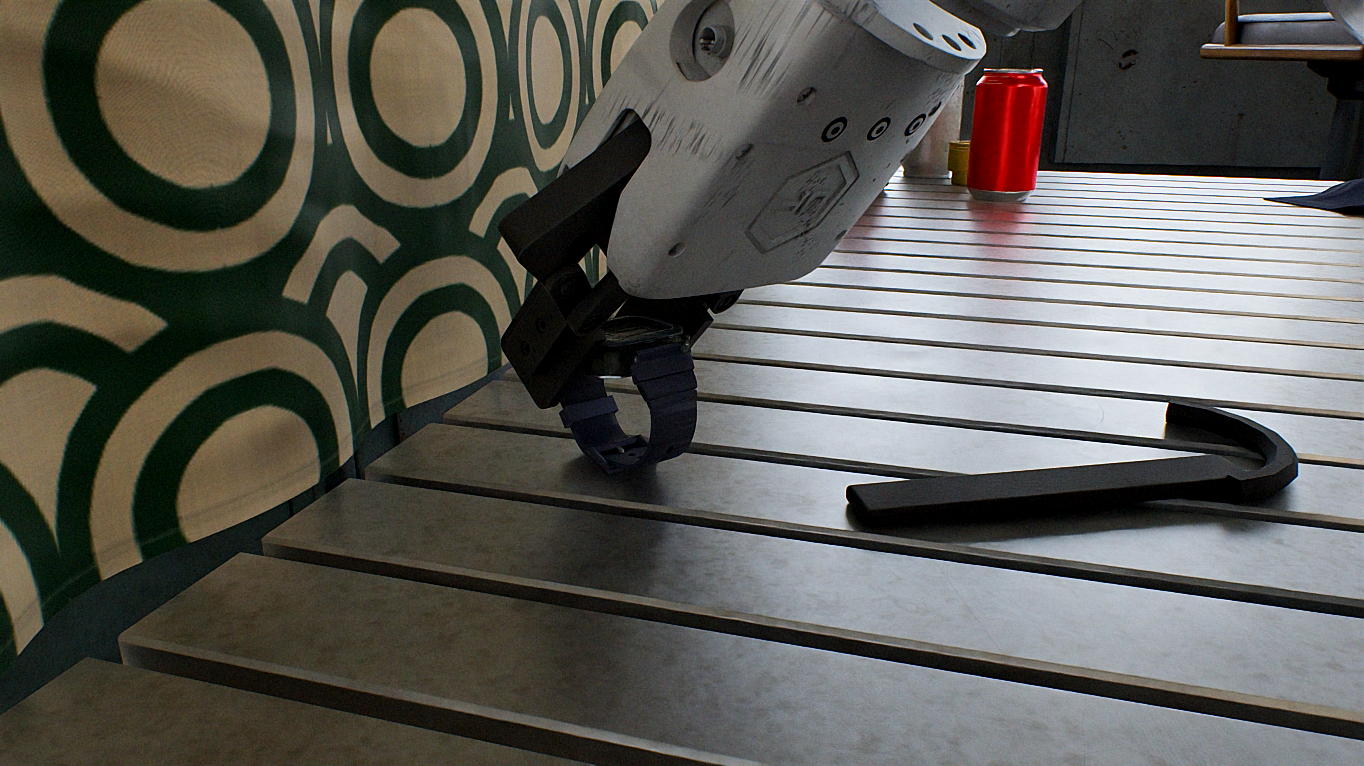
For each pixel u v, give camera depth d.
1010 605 0.270
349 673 0.240
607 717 0.225
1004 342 0.507
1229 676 0.240
